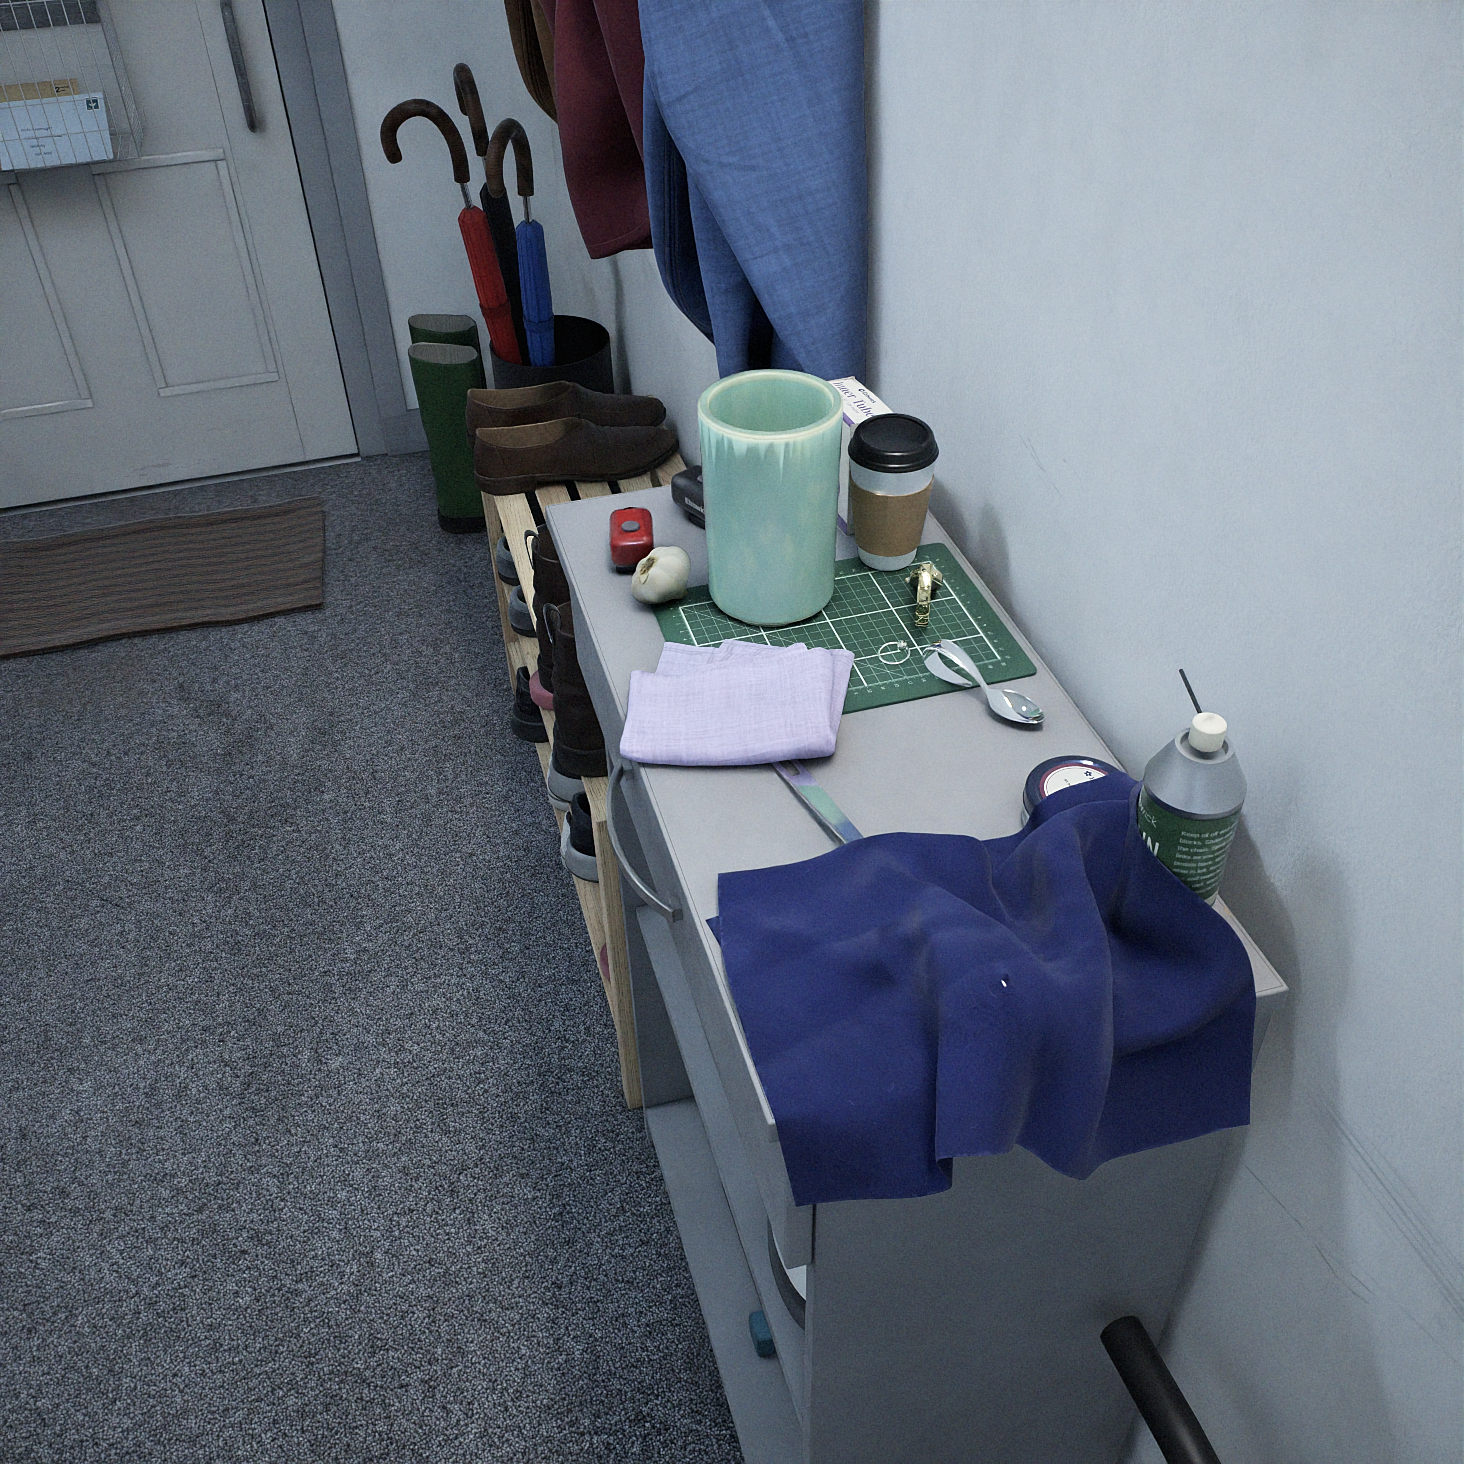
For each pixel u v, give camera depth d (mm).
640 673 994
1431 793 672
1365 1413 835
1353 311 658
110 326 2771
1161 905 772
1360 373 662
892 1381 971
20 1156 1775
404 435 3063
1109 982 748
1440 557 635
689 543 1146
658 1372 1551
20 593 2705
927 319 1147
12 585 2724
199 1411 1530
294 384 2942
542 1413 1520
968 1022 717
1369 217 636
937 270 1108
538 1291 1625
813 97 1135
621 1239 1672
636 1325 1592
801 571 1020
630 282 2303
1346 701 720
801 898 845
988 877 820
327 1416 1523
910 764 939
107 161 2467
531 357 2326
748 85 1139
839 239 1199
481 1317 1603
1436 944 690
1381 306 640
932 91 1053
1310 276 683
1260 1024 815
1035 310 963
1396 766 693
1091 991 736
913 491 1051
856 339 1258
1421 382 625
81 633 2597
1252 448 755
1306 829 776
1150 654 904
